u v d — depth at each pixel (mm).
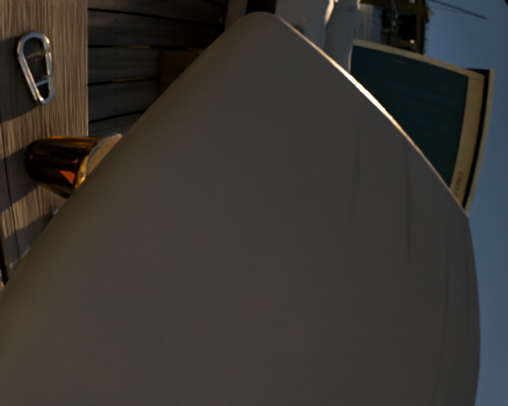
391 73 3204
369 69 3354
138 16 1439
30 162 420
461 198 3102
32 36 369
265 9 1158
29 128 419
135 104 1609
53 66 416
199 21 1810
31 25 370
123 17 1374
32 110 414
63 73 432
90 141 375
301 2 1116
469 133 2809
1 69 363
